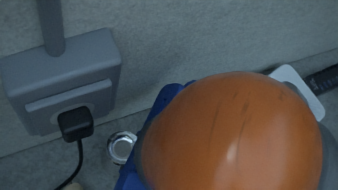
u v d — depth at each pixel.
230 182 0.186
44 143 0.541
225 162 0.187
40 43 0.290
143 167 0.303
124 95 0.498
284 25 0.490
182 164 0.207
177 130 0.220
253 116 0.191
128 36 0.346
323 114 0.630
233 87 0.203
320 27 0.566
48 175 0.523
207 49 0.463
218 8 0.365
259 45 0.530
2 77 0.275
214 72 0.567
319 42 0.654
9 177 0.507
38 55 0.287
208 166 0.192
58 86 0.293
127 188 0.385
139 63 0.418
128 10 0.302
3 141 0.462
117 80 0.337
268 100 0.197
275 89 0.206
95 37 0.305
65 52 0.294
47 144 0.540
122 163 0.479
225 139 0.190
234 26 0.426
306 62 0.713
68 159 0.539
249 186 0.184
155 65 0.443
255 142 0.186
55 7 0.229
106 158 0.520
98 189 0.533
